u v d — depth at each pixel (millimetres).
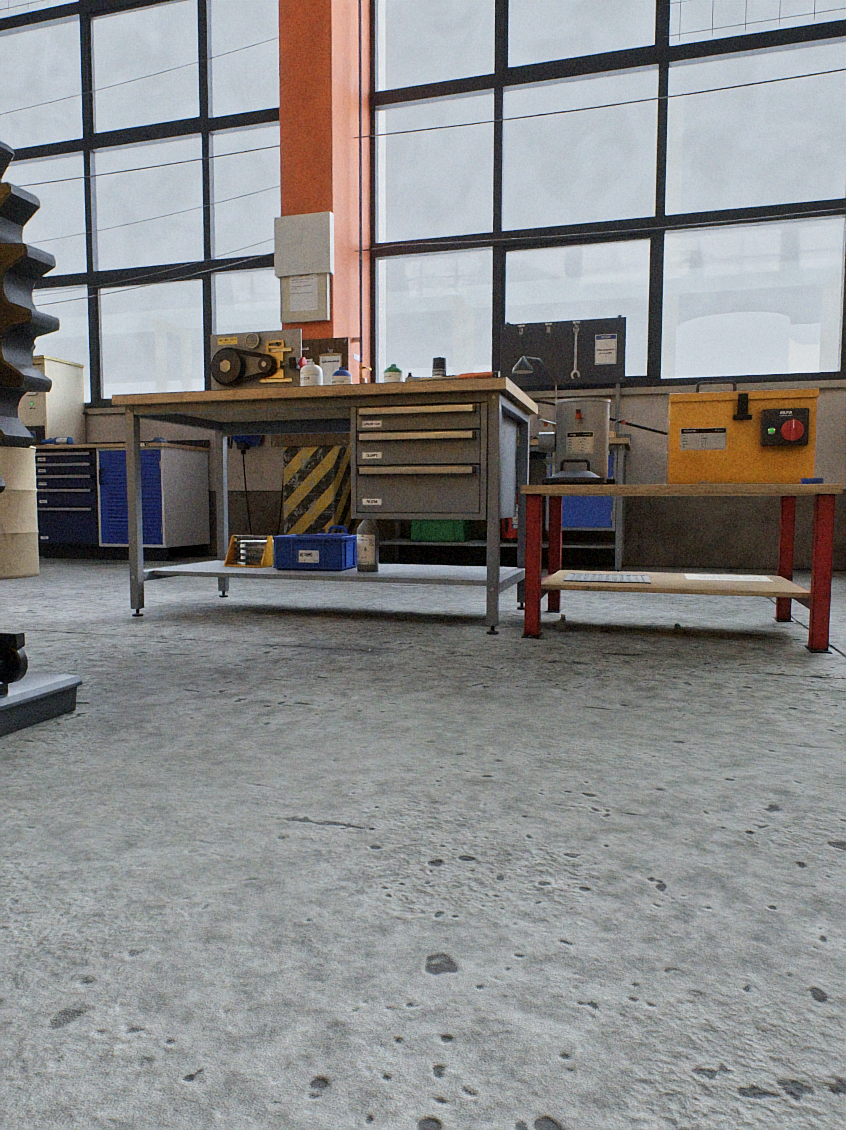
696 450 2660
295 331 3490
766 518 5411
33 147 6862
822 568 2396
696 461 2663
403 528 6171
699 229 5415
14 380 1289
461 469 2665
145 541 6057
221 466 3715
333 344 5377
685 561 5585
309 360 5435
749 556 5461
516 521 5473
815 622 2413
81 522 6213
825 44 5136
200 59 6347
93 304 6814
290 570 3205
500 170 5734
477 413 2664
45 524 6314
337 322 5458
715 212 5341
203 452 6491
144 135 6541
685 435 2666
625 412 5624
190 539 6339
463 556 6049
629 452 5638
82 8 6617
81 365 6836
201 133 6396
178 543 6177
